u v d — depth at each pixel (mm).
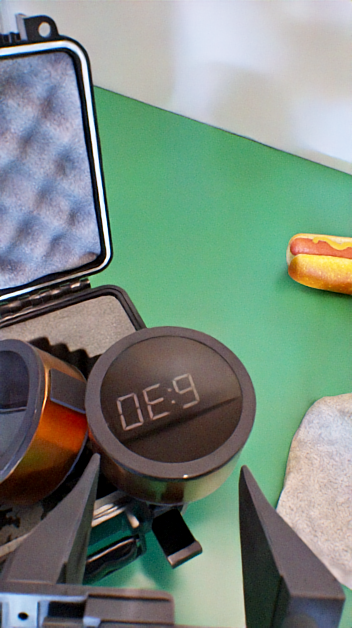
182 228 539
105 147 623
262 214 565
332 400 366
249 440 390
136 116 674
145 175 593
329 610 172
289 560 184
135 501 288
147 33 625
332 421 365
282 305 481
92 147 326
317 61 554
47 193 344
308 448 377
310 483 361
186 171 605
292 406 412
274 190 595
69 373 317
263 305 479
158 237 527
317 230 555
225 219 554
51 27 273
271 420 403
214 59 608
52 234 357
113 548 293
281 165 629
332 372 437
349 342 459
